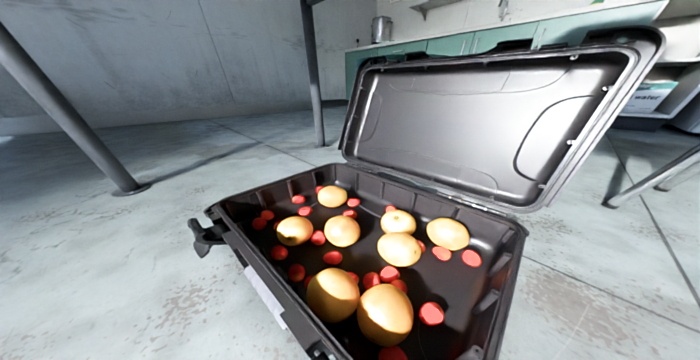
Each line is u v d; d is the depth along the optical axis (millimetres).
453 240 315
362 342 223
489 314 201
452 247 320
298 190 499
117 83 1411
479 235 351
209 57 1685
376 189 482
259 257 247
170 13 1436
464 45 1658
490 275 284
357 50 2389
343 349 159
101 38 1286
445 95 414
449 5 2047
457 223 334
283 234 327
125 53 1377
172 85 1606
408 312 212
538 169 329
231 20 1677
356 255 338
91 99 1364
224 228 315
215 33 1645
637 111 1275
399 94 481
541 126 321
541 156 325
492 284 259
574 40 1259
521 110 338
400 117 486
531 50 294
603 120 257
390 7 2449
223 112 1927
